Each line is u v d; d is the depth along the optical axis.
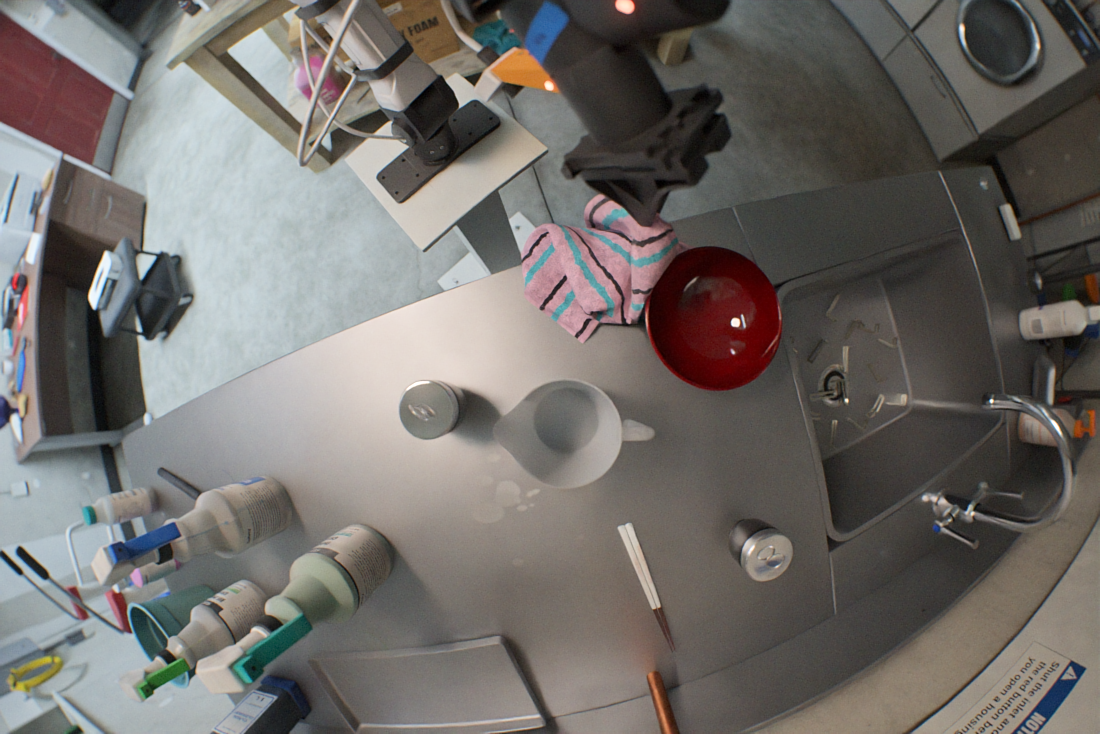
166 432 0.463
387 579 0.452
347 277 1.385
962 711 0.158
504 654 0.442
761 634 0.444
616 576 0.451
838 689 0.312
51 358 0.927
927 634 0.307
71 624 0.595
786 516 0.452
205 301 1.390
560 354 0.464
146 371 1.379
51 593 0.560
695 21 0.112
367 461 0.460
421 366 0.464
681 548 0.452
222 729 0.268
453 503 0.457
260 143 1.425
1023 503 0.362
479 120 0.509
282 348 1.375
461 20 1.209
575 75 0.176
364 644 0.447
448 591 0.451
